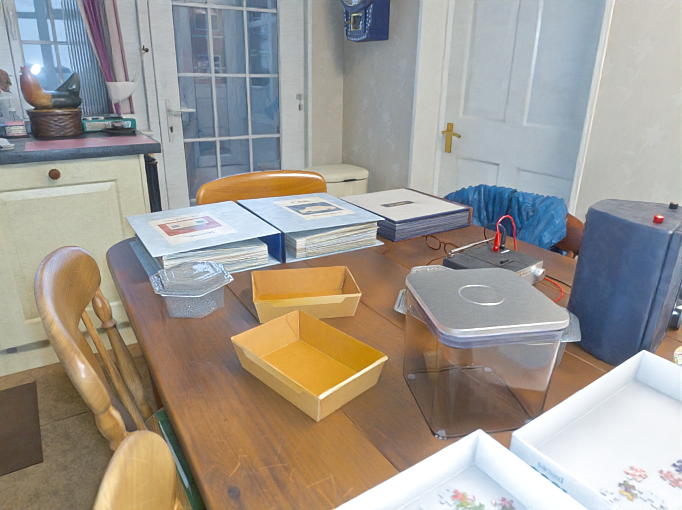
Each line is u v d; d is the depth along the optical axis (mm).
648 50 1410
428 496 486
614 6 1469
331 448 551
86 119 2135
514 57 2025
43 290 665
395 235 1236
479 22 2150
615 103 1525
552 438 567
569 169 1902
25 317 1813
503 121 2141
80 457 1500
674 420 598
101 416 623
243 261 1041
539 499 460
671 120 1393
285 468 521
